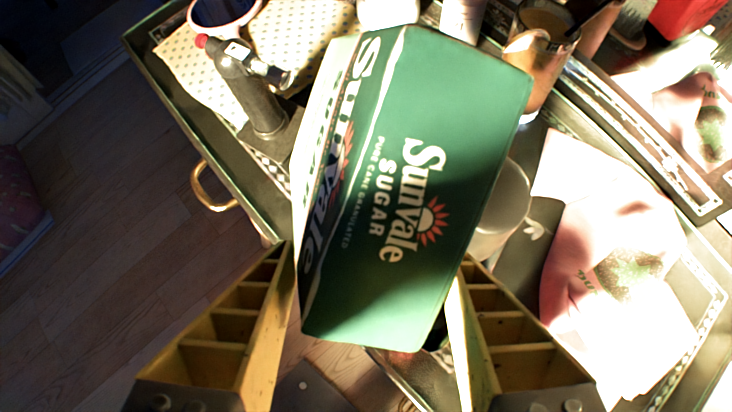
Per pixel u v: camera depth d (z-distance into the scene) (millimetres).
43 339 1056
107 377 1020
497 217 178
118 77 1427
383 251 110
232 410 74
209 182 1240
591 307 355
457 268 118
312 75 496
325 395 997
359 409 995
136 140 1310
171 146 1294
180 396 75
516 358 91
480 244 191
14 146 1229
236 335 105
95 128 1341
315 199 144
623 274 377
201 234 1179
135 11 1564
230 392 77
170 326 1079
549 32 359
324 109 167
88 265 1148
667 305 377
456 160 105
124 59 1460
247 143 459
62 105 1393
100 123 1348
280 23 534
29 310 1091
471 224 113
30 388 998
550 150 450
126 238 1179
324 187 135
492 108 102
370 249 110
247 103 388
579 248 389
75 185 1255
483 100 101
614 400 346
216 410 73
